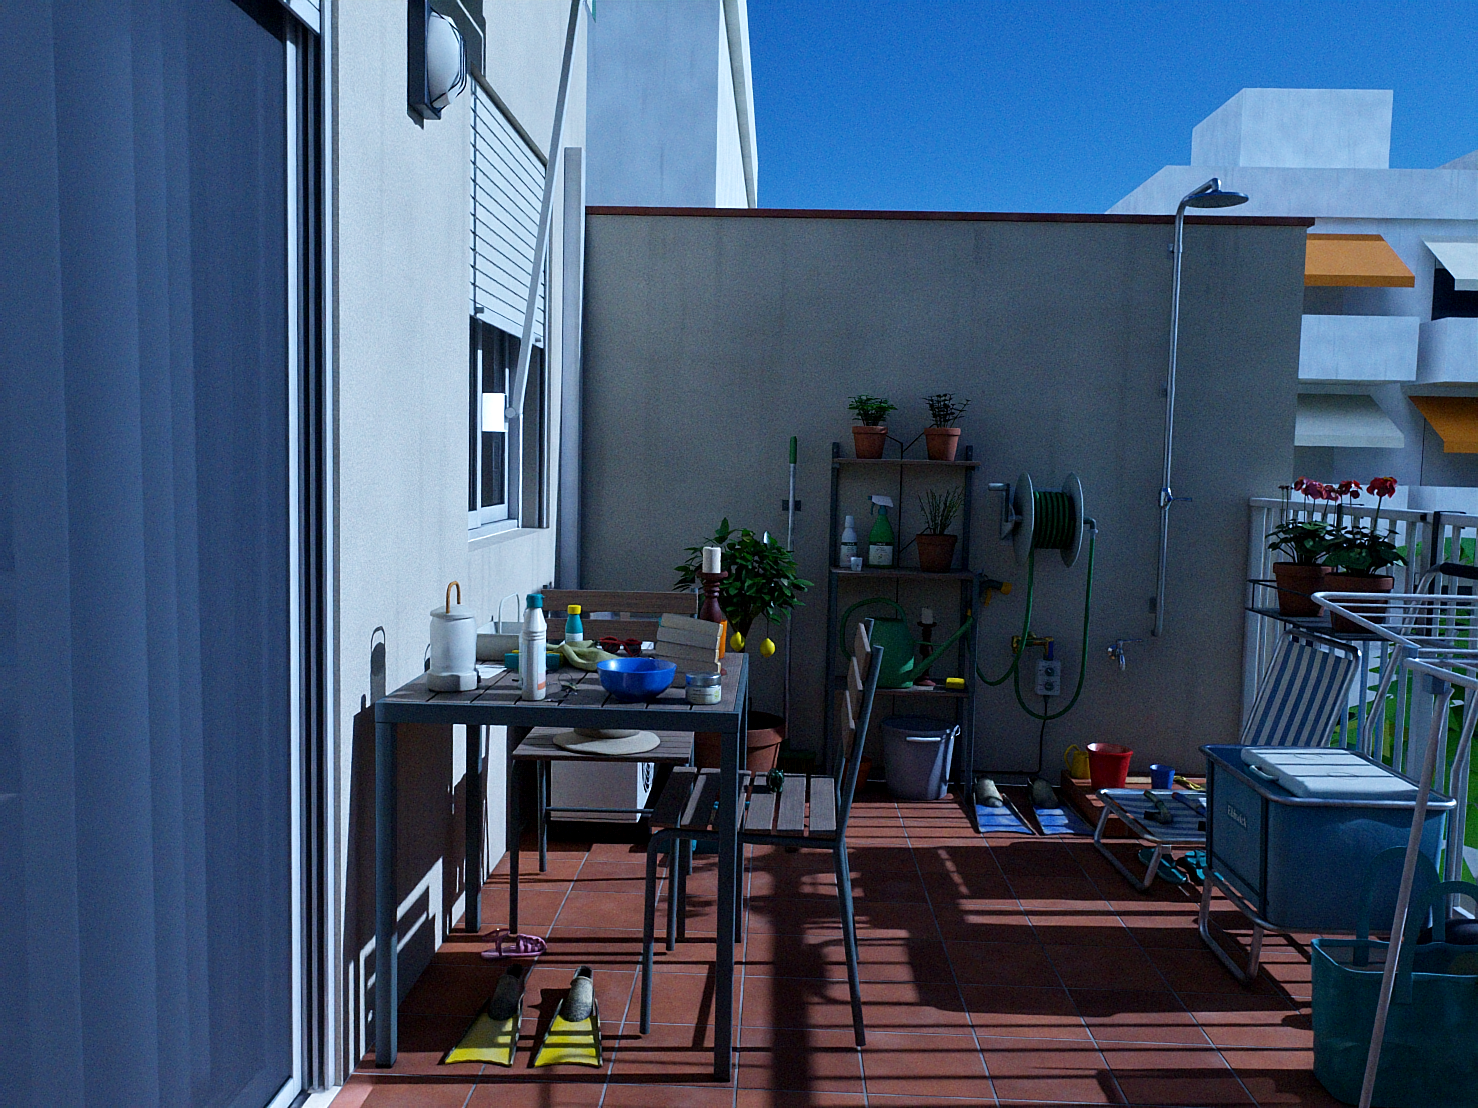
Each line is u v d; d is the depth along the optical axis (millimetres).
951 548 4236
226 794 1905
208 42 1783
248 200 1930
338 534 2174
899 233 4349
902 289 4364
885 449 4411
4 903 1358
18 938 1385
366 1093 2231
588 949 2905
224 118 1840
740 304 4389
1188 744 4453
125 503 1589
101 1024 1563
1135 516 4396
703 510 4452
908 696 4477
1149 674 4439
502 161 3462
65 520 1456
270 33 1996
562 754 2952
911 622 4456
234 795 1934
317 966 2210
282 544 2097
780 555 4023
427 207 2655
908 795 4255
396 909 2325
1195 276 4323
